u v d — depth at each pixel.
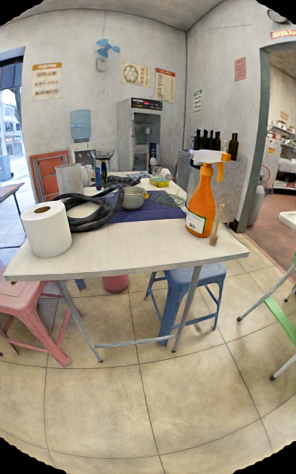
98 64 1.674
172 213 0.586
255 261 1.461
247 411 0.467
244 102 1.373
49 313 0.964
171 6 1.087
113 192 0.775
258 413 0.438
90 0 0.750
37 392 0.524
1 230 1.850
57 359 0.648
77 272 0.332
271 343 0.778
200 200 0.418
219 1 0.692
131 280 1.272
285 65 2.002
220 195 1.720
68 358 0.697
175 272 0.724
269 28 0.547
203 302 1.098
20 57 1.229
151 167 1.040
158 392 0.616
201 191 0.410
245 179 1.640
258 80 1.080
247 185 1.623
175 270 0.736
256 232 1.933
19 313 0.509
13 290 0.576
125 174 1.123
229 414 0.477
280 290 1.135
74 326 0.910
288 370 0.598
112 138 2.402
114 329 0.919
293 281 1.202
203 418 0.483
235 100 1.494
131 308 1.056
